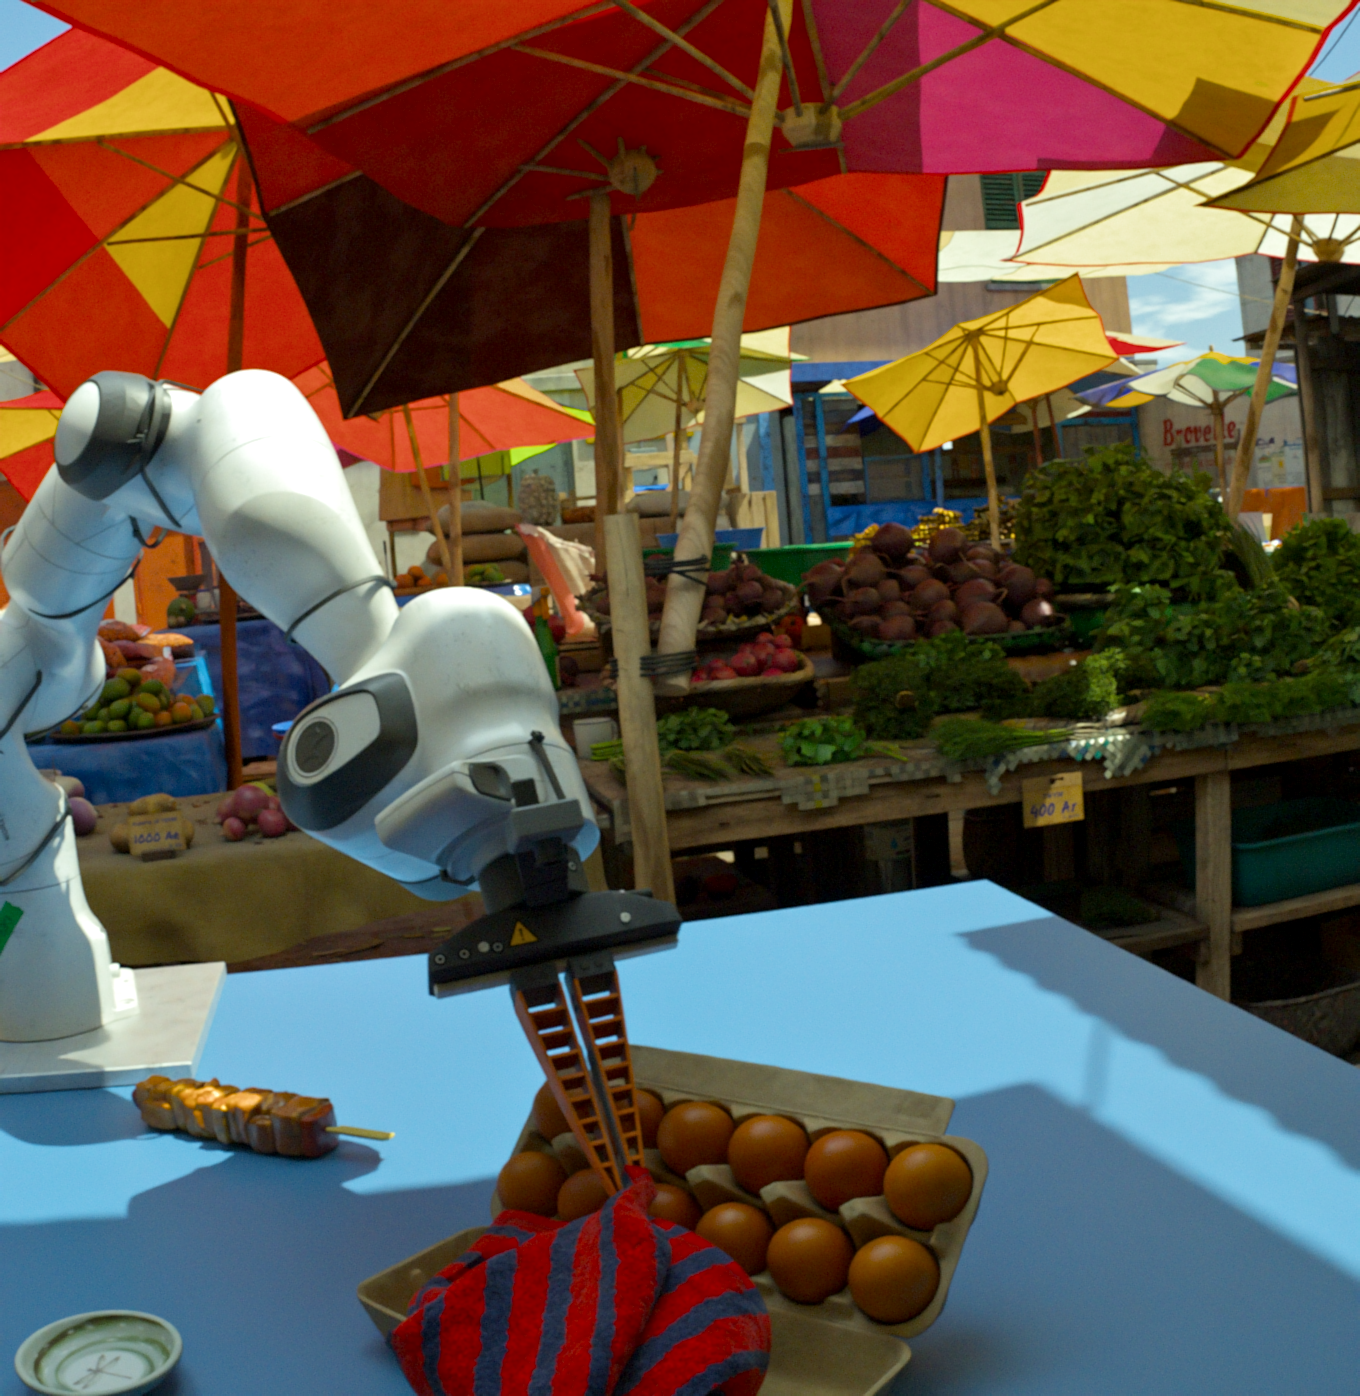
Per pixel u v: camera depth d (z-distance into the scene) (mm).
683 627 2128
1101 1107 984
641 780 2095
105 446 1022
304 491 965
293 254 3758
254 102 2639
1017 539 3384
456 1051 1230
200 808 2507
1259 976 2857
